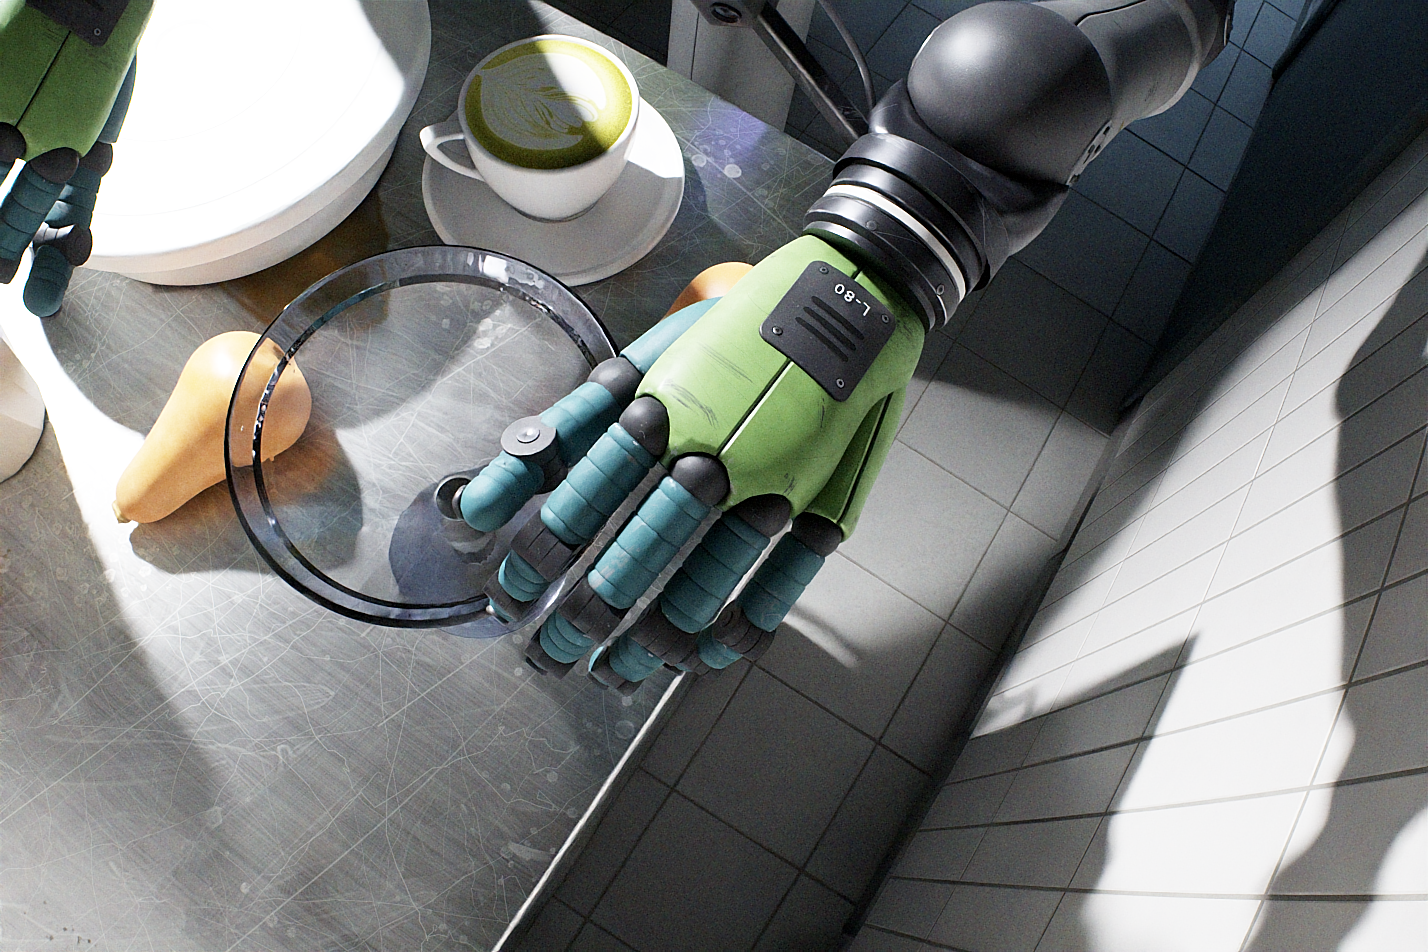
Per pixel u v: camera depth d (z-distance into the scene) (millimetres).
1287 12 2003
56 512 506
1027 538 1514
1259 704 645
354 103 519
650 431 293
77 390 530
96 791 461
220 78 517
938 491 1523
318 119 513
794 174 626
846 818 1350
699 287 525
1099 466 1535
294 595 507
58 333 540
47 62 303
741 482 295
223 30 528
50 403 525
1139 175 1777
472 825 480
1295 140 1473
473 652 508
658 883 1297
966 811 1139
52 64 304
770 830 1335
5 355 465
